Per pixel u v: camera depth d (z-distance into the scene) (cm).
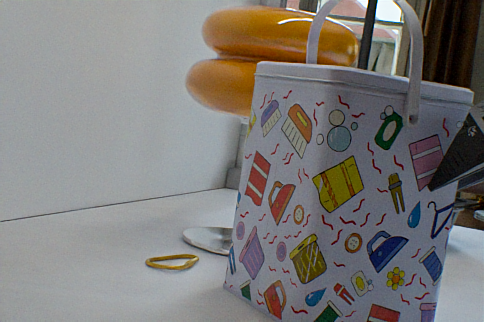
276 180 66.1
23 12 84.9
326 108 60.7
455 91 64.4
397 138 62.6
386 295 64.2
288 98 65.7
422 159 63.9
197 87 86.8
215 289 71.5
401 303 65.0
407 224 64.2
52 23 90.1
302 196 62.4
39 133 91.3
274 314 64.4
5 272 66.5
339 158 60.6
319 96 61.6
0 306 57.1
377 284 63.7
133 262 77.3
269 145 67.7
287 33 83.1
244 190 70.9
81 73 97.5
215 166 143.5
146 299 64.8
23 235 81.9
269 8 85.5
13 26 83.7
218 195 137.0
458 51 393.6
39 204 93.7
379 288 63.8
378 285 63.7
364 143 61.3
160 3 113.5
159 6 113.4
